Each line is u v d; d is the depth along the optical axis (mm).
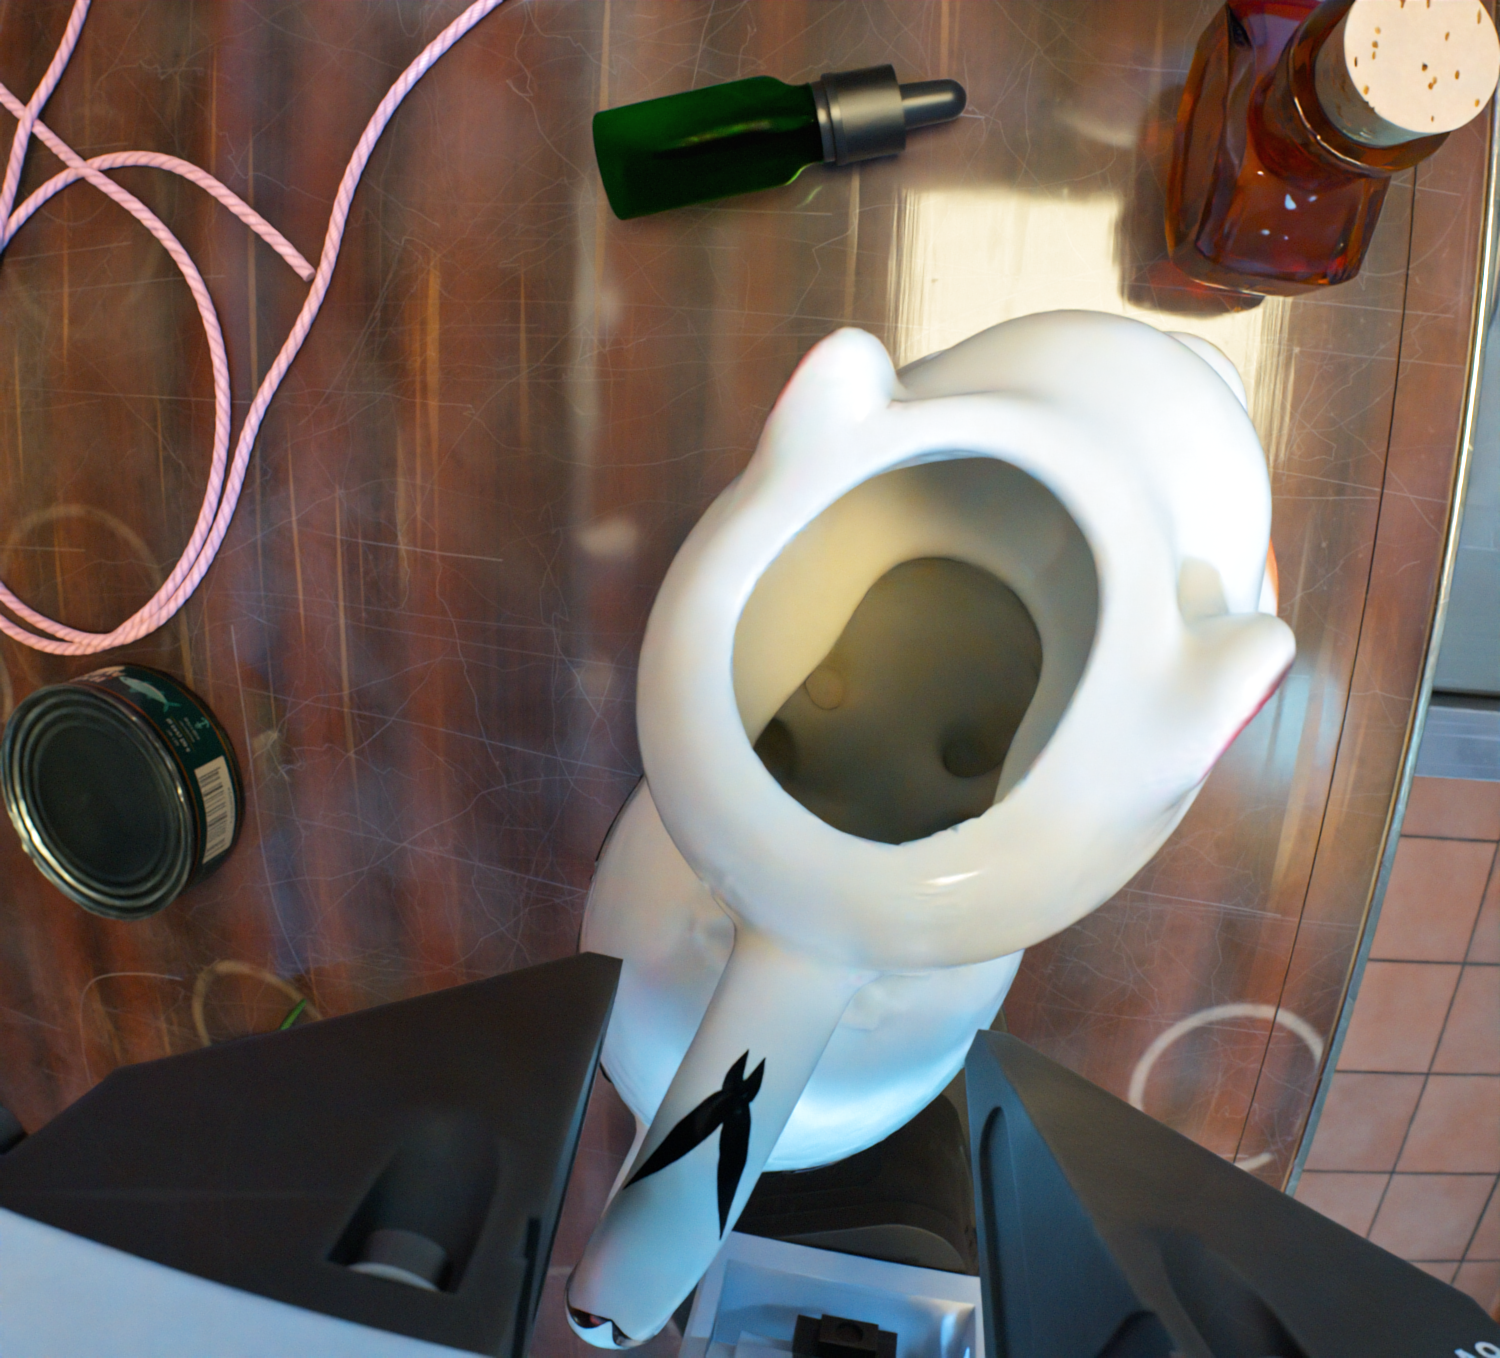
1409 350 245
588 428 285
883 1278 246
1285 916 290
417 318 284
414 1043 78
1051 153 248
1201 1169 84
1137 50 237
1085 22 237
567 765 312
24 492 320
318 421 296
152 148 282
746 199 262
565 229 271
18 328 304
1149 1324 61
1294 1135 308
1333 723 273
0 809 358
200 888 349
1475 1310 64
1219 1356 62
